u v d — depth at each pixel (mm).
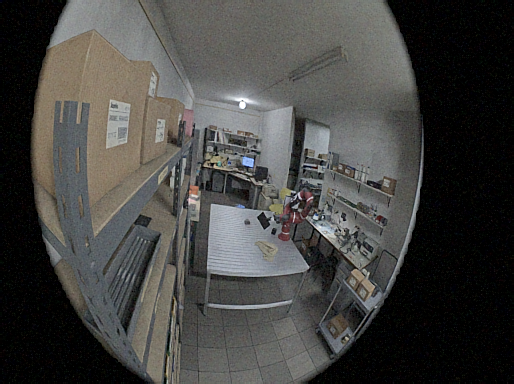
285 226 2366
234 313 1809
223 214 2982
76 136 101
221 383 742
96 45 144
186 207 2024
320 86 2351
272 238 2407
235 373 884
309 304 1849
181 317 1484
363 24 668
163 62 1731
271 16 1176
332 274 2223
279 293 2205
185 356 1013
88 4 319
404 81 741
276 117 5637
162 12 1268
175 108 1099
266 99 4561
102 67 177
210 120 6935
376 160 1940
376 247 1410
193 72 3308
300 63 1872
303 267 1720
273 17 1181
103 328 104
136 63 474
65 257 93
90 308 99
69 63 121
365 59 1035
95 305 100
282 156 4898
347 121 2894
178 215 1033
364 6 513
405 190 1101
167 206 1097
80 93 133
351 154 2711
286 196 2391
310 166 5632
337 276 1770
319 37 1184
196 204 2805
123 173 319
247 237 2374
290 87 2959
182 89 3359
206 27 1564
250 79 3144
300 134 7452
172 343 655
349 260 1600
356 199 2387
